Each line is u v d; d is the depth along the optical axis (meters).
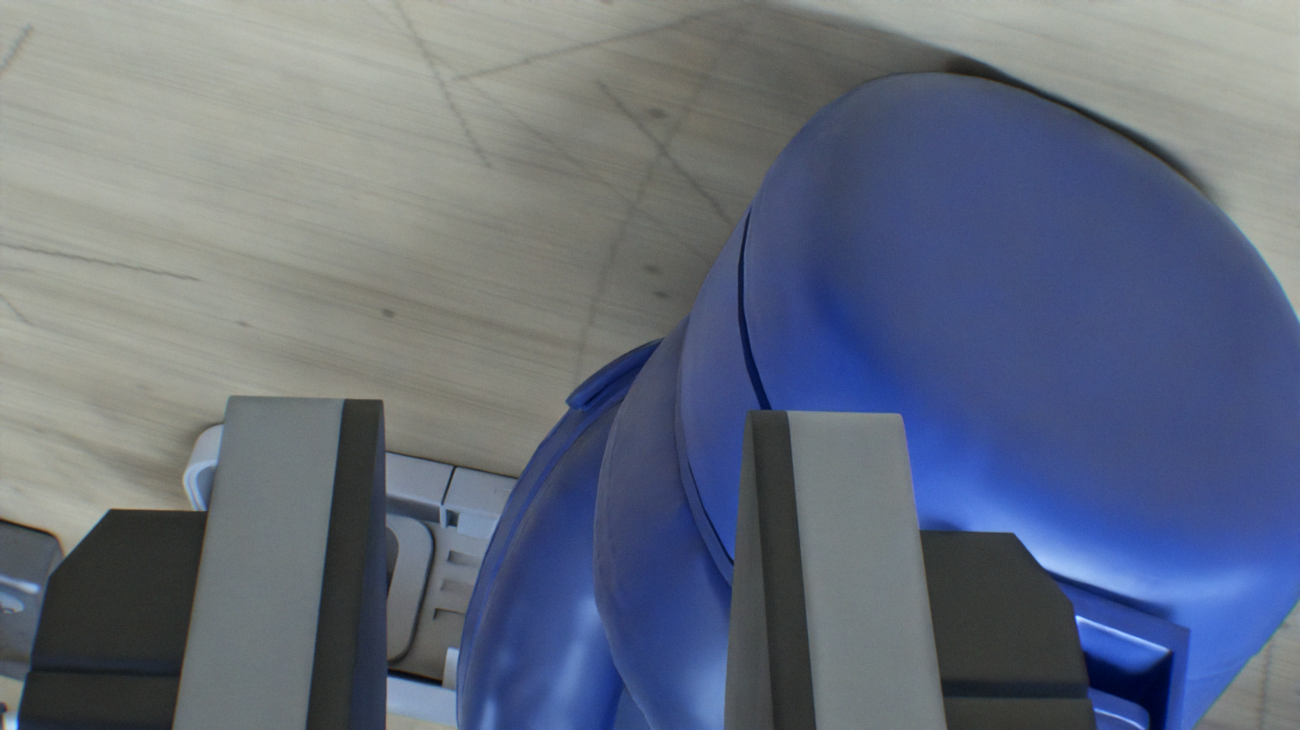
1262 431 0.317
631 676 0.322
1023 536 0.292
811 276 0.306
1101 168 0.341
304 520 0.128
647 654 0.319
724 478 0.311
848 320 0.301
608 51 0.367
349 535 0.127
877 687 0.121
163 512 0.135
